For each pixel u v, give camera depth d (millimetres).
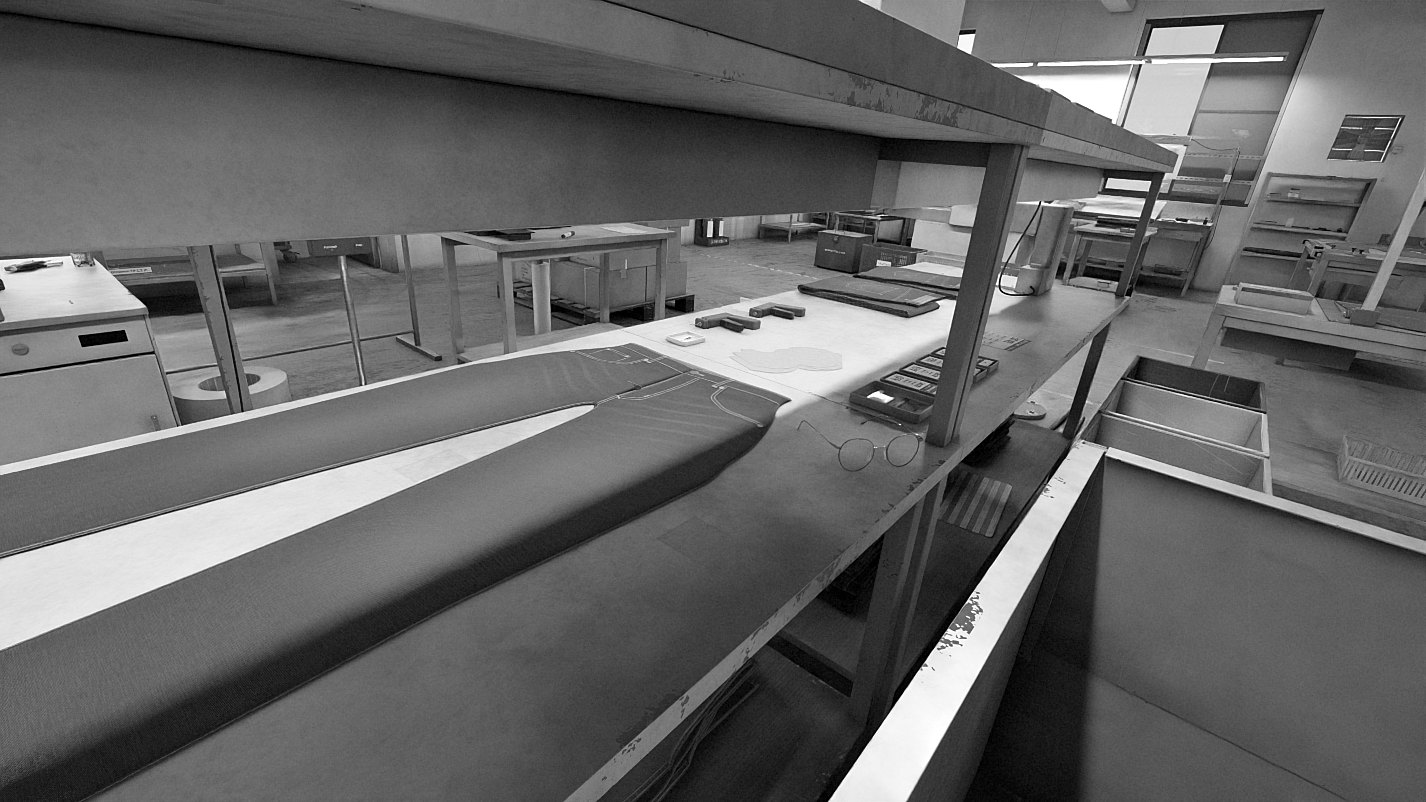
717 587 594
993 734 1074
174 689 443
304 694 452
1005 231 836
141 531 613
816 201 776
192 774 392
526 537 639
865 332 1516
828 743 1091
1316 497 2587
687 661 506
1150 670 877
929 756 384
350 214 375
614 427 900
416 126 389
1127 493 838
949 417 904
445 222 421
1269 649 779
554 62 287
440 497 698
